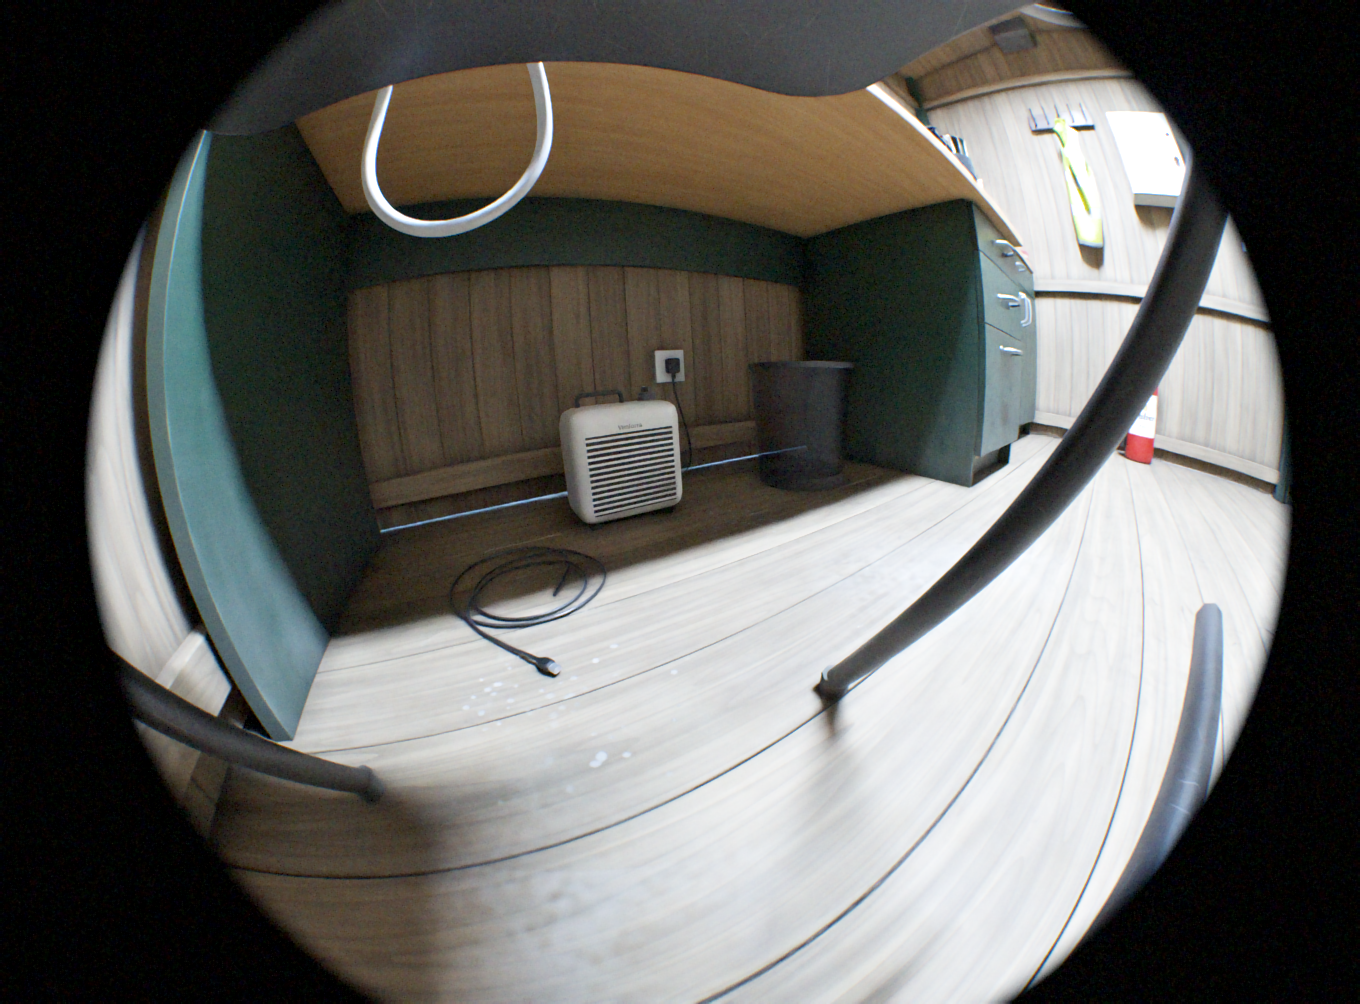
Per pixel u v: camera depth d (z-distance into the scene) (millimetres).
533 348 826
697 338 1036
